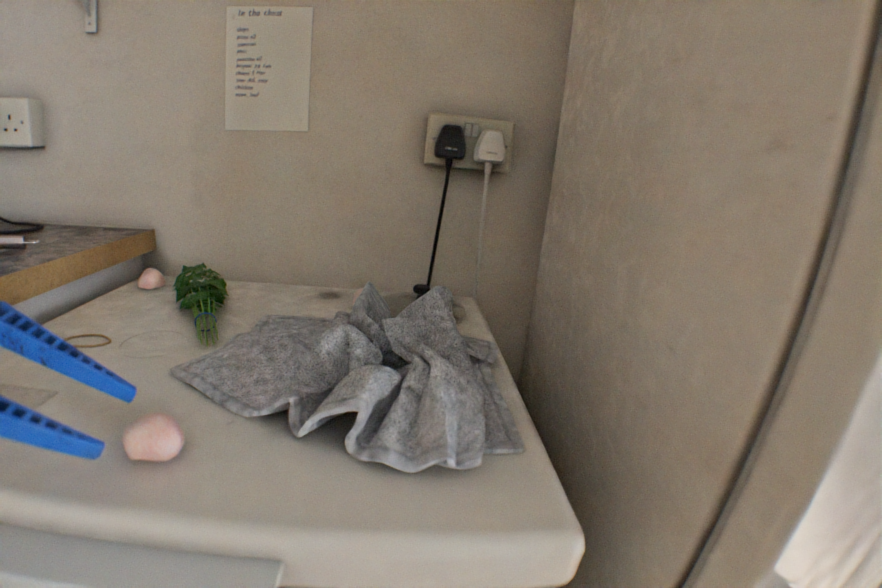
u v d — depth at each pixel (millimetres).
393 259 765
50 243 540
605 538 412
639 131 411
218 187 695
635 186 417
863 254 180
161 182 680
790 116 226
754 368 249
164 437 253
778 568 219
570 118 607
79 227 664
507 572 237
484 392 397
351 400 287
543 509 261
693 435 301
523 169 736
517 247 779
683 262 334
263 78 646
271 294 608
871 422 187
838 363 190
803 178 217
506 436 332
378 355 377
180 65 624
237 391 345
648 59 391
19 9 557
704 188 309
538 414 667
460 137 649
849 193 195
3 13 555
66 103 617
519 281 800
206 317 499
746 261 263
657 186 377
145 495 225
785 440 218
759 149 252
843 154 195
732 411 264
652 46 383
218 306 498
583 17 560
